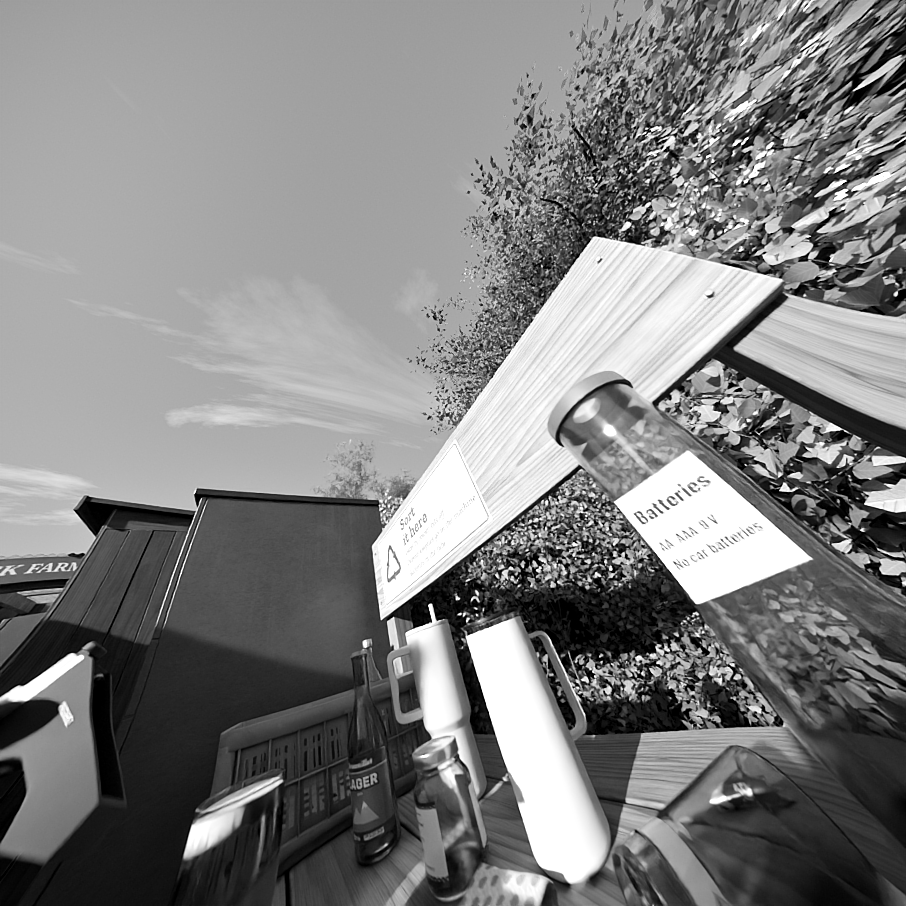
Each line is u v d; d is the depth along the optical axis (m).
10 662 0.778
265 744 0.318
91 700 0.107
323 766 0.330
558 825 0.167
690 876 0.105
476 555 1.484
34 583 1.914
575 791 0.180
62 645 0.851
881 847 0.128
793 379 0.199
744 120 0.650
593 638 1.172
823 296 0.490
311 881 0.228
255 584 0.797
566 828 0.165
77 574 1.001
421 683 0.363
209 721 0.527
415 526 0.726
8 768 0.096
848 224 0.435
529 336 0.470
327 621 0.835
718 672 0.675
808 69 0.559
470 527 0.523
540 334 0.448
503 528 0.458
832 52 0.556
